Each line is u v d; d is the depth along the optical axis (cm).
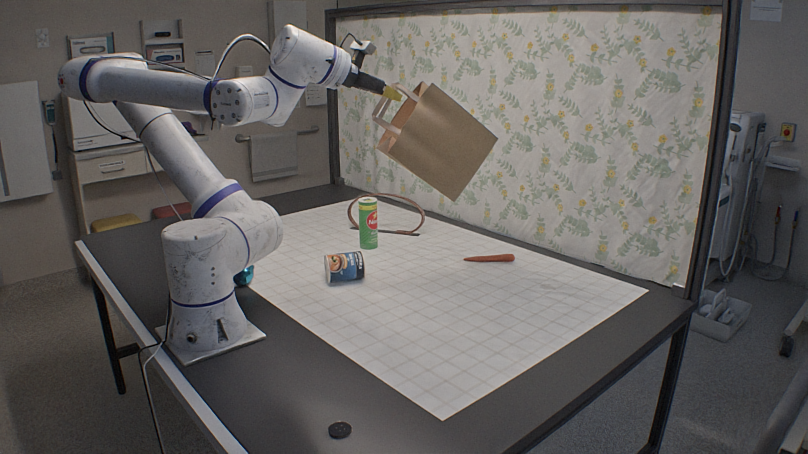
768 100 329.3
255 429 103.9
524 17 183.8
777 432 71.1
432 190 238.6
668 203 159.9
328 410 110.3
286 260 187.4
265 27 396.5
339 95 274.8
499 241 204.6
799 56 307.1
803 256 331.1
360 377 121.7
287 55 119.3
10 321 293.9
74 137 299.8
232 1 374.8
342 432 102.9
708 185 145.0
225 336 132.7
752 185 325.4
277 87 122.8
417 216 234.0
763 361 254.5
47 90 311.0
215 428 104.1
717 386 237.5
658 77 152.7
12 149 291.4
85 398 229.5
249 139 402.7
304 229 218.4
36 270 331.7
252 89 114.4
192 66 369.0
